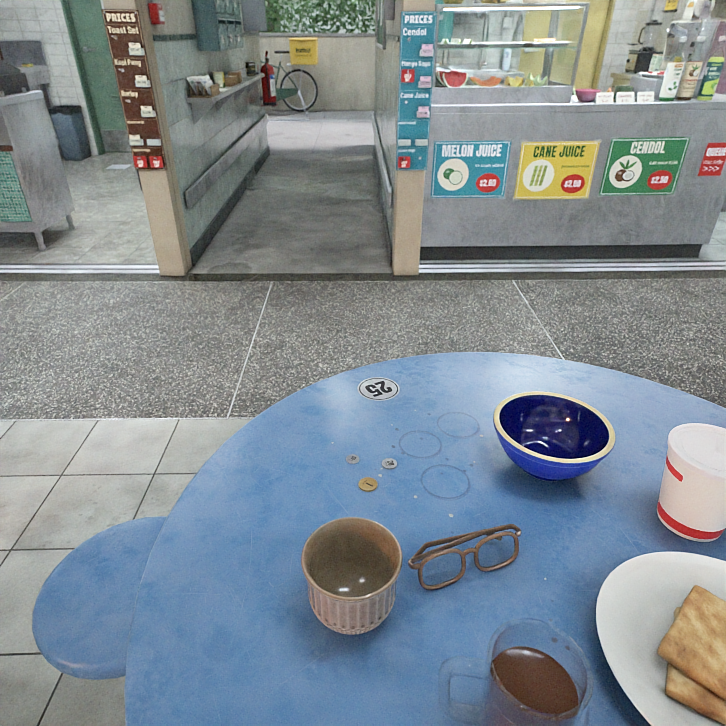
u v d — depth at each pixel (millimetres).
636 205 3341
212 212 3947
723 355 2486
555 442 766
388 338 2628
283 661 516
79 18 5870
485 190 3283
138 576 958
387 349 2537
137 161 2938
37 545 1576
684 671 490
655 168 3232
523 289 3126
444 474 732
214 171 3900
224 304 2959
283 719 474
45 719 1185
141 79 2739
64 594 926
